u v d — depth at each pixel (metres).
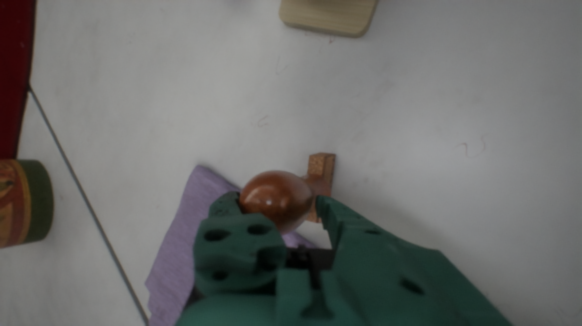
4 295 0.517
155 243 0.290
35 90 0.429
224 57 0.237
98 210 0.345
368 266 0.051
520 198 0.141
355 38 0.181
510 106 0.143
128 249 0.315
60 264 0.400
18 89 0.443
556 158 0.134
